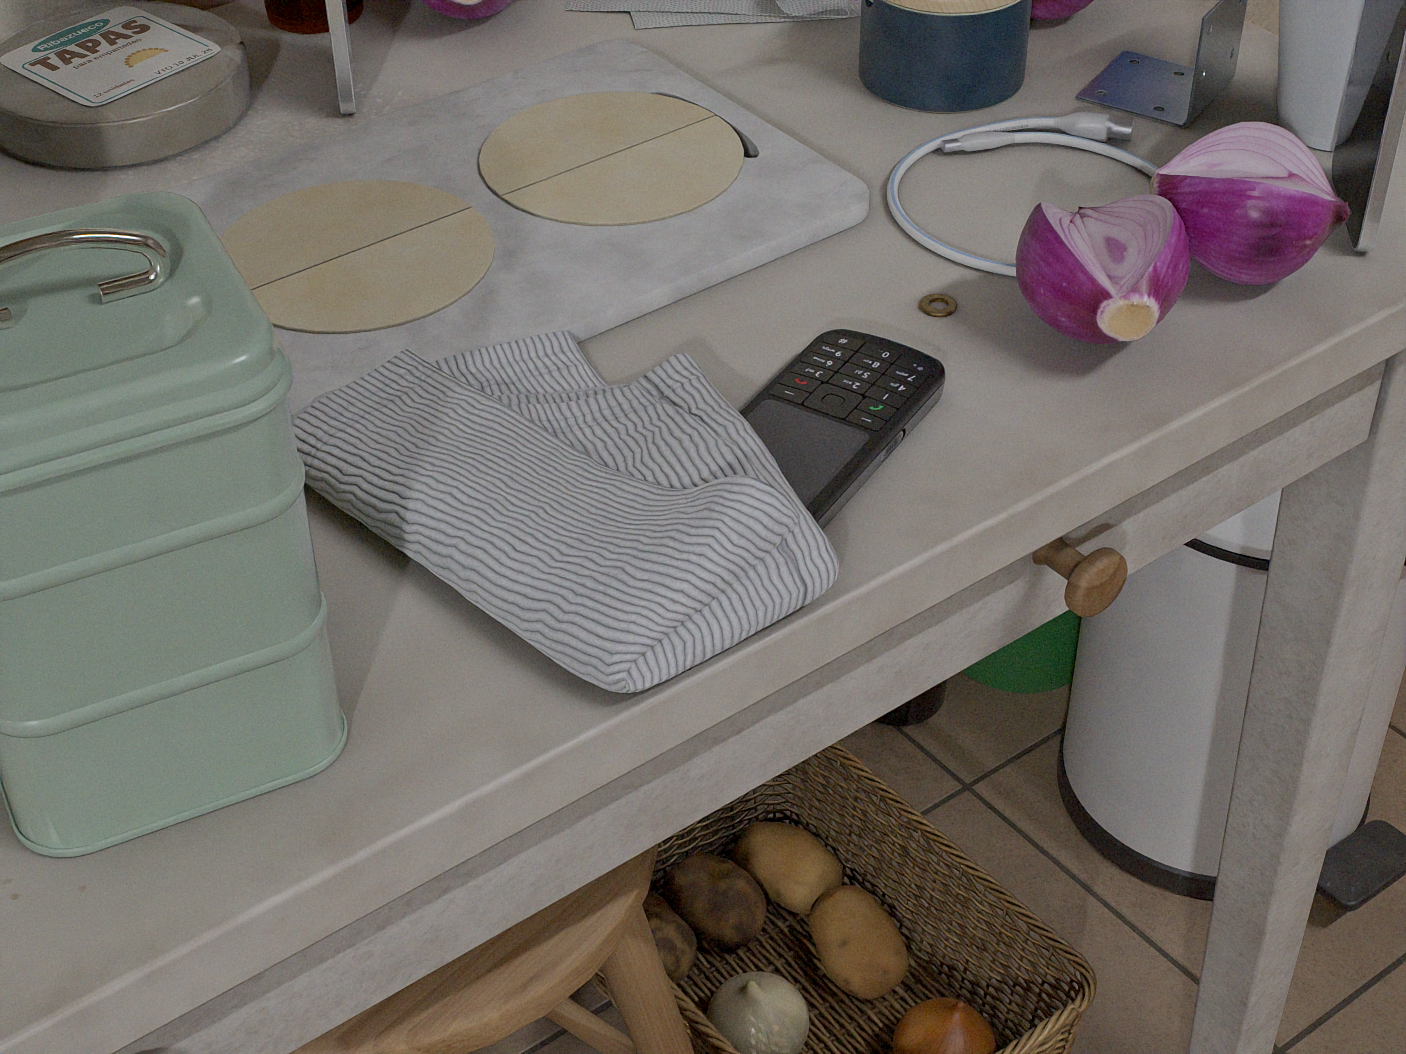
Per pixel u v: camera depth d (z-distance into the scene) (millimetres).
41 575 593
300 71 1078
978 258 920
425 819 674
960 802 1705
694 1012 1389
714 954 1581
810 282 917
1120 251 847
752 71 1072
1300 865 1257
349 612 751
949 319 893
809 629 749
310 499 802
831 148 1009
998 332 885
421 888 755
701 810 841
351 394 817
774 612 731
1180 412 839
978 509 792
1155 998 1550
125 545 601
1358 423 1020
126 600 613
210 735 658
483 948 1012
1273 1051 1513
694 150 983
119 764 648
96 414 573
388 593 759
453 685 721
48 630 606
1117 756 1592
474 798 682
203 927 639
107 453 578
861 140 1014
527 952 1009
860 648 851
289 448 617
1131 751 1575
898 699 889
